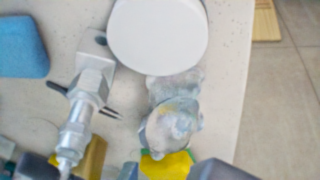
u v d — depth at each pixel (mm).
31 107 298
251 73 611
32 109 301
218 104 264
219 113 276
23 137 366
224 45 206
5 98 289
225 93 250
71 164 149
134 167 211
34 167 126
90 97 174
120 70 237
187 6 134
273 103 540
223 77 234
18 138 371
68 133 154
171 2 133
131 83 249
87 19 195
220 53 212
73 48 219
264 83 583
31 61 205
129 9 138
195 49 157
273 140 480
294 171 427
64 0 182
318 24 708
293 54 634
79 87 173
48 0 182
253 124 513
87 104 174
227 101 260
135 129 313
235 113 274
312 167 423
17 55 199
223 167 74
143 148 347
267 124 507
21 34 183
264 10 706
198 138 319
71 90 177
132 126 309
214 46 207
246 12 180
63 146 148
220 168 74
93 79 182
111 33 152
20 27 180
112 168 409
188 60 164
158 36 151
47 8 188
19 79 258
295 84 565
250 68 623
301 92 547
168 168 317
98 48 189
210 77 235
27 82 261
